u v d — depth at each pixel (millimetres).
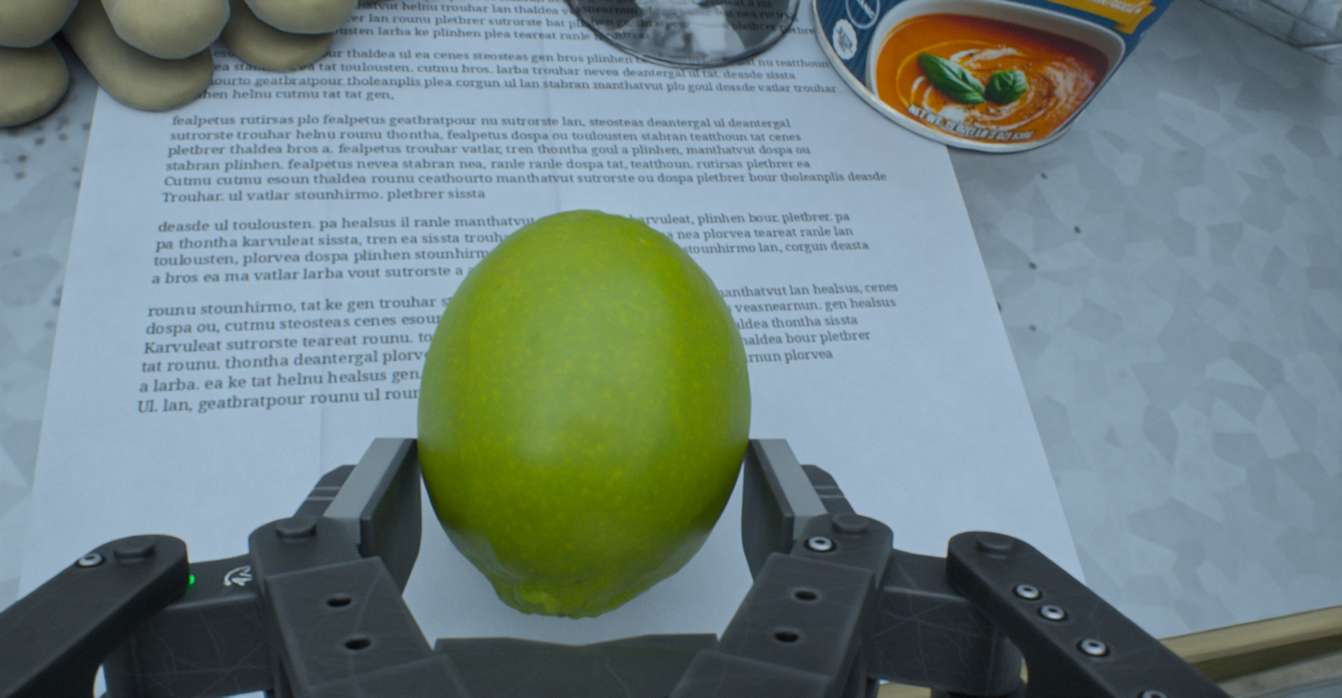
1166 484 225
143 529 180
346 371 201
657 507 147
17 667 93
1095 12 219
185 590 120
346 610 98
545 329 145
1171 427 233
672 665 101
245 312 203
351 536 135
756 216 239
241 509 185
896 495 211
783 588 106
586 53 253
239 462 189
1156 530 219
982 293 240
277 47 229
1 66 210
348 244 215
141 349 196
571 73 249
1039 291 245
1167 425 233
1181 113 286
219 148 221
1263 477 231
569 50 253
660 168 240
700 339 154
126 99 218
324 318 206
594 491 142
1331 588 220
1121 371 238
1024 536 212
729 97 255
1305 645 633
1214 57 301
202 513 183
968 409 224
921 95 250
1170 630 208
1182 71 295
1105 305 247
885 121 261
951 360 229
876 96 258
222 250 209
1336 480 235
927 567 134
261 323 203
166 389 193
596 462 142
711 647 107
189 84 221
